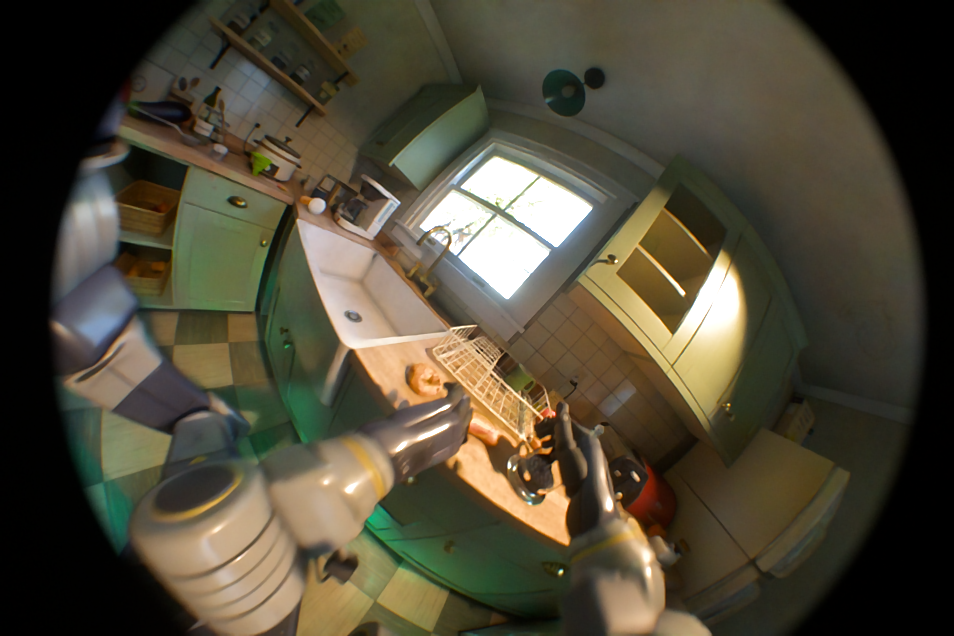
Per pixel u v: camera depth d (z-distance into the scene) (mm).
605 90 374
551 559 191
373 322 744
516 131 827
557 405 196
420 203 975
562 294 776
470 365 571
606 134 627
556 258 788
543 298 788
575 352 760
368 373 270
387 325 818
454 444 152
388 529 318
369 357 298
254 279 500
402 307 816
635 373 678
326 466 54
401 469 99
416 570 321
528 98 681
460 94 584
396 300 827
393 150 693
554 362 784
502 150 909
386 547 358
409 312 804
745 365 273
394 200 825
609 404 708
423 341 510
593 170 698
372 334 677
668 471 524
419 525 278
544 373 797
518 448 387
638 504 351
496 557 224
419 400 311
